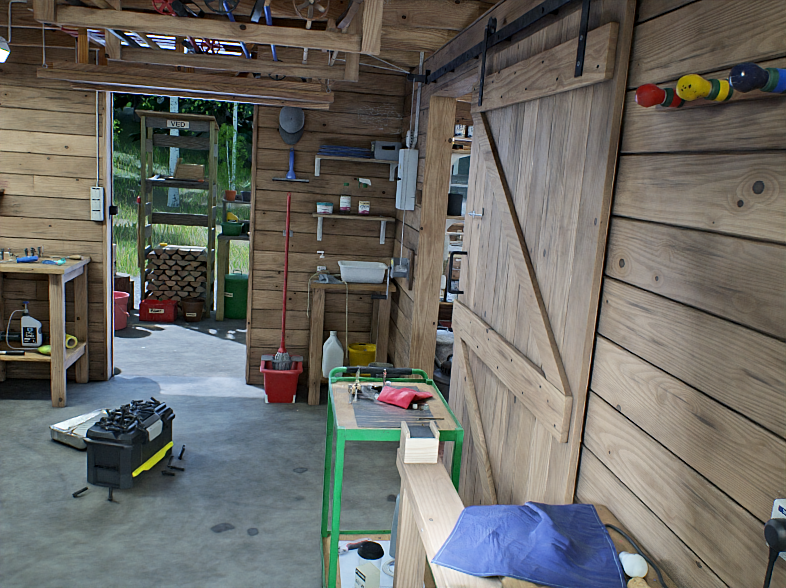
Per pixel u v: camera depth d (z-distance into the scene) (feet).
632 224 4.790
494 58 7.965
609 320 5.069
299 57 10.396
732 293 3.671
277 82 10.248
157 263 21.885
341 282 14.761
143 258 21.693
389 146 15.513
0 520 9.542
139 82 9.924
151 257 21.807
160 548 9.163
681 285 4.156
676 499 4.101
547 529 4.375
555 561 4.143
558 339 5.720
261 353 15.995
